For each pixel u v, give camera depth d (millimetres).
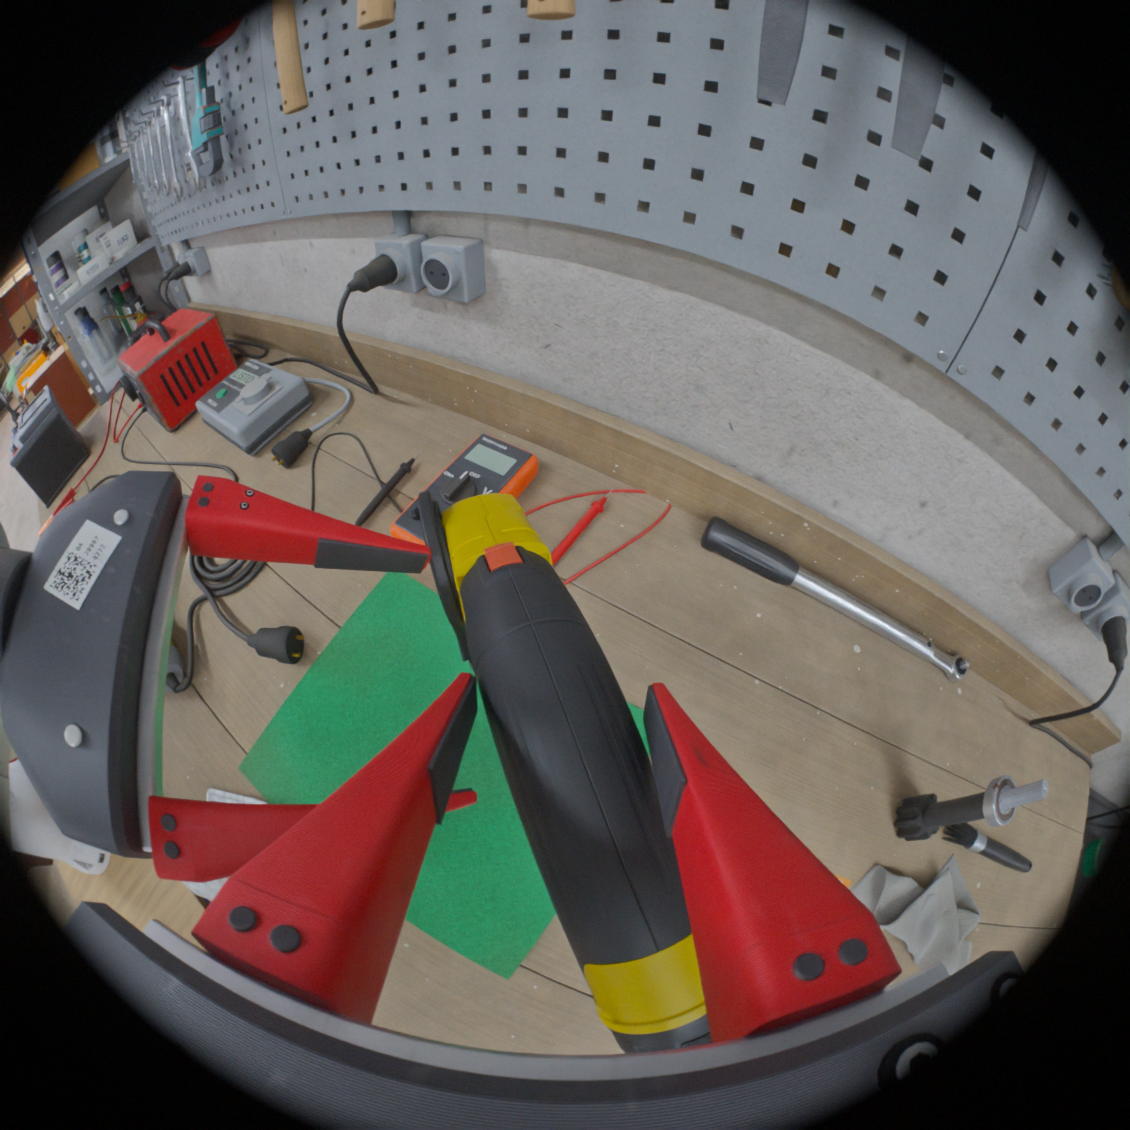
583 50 166
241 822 74
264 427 542
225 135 302
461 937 265
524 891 294
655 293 367
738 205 229
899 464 346
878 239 189
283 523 133
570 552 481
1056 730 330
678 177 233
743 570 477
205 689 365
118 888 243
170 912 257
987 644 360
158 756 75
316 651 404
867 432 346
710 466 452
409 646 411
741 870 50
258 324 690
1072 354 129
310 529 139
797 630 437
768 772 355
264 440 551
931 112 76
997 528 305
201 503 115
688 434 478
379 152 299
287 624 417
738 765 360
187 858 58
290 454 523
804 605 454
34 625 53
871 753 357
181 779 305
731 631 436
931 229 157
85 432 631
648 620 441
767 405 394
